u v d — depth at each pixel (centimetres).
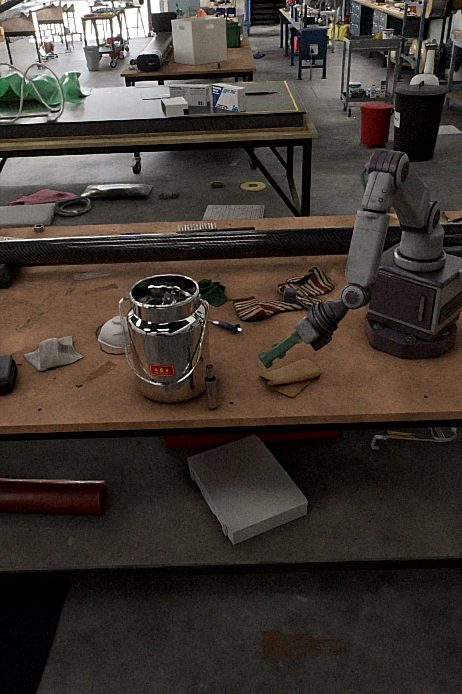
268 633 191.5
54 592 206.5
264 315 171.6
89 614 199.5
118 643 190.7
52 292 193.2
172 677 181.0
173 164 626.9
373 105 630.1
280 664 183.0
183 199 440.5
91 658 186.9
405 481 192.1
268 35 1559.3
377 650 185.5
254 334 167.1
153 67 553.2
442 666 180.6
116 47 1228.9
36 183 591.4
